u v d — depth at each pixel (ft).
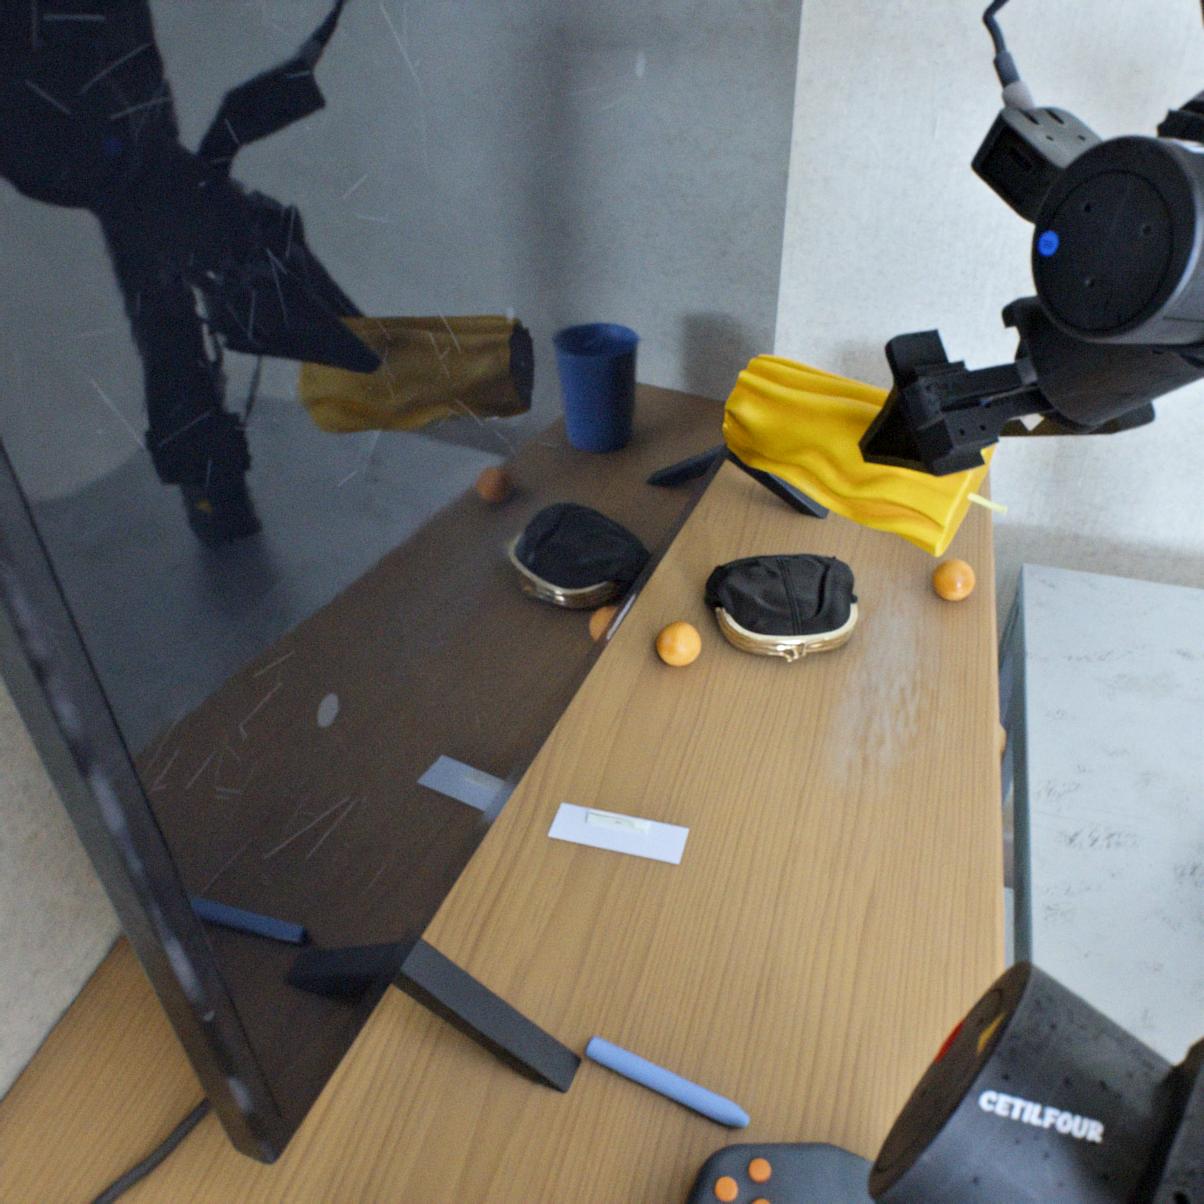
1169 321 1.035
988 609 2.508
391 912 1.474
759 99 2.291
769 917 1.825
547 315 1.522
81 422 0.789
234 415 0.948
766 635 2.355
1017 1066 0.661
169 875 1.007
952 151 2.740
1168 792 2.314
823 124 2.785
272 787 1.134
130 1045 1.644
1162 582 3.311
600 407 1.803
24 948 1.592
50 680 0.825
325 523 1.119
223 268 0.893
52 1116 1.551
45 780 1.588
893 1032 1.648
